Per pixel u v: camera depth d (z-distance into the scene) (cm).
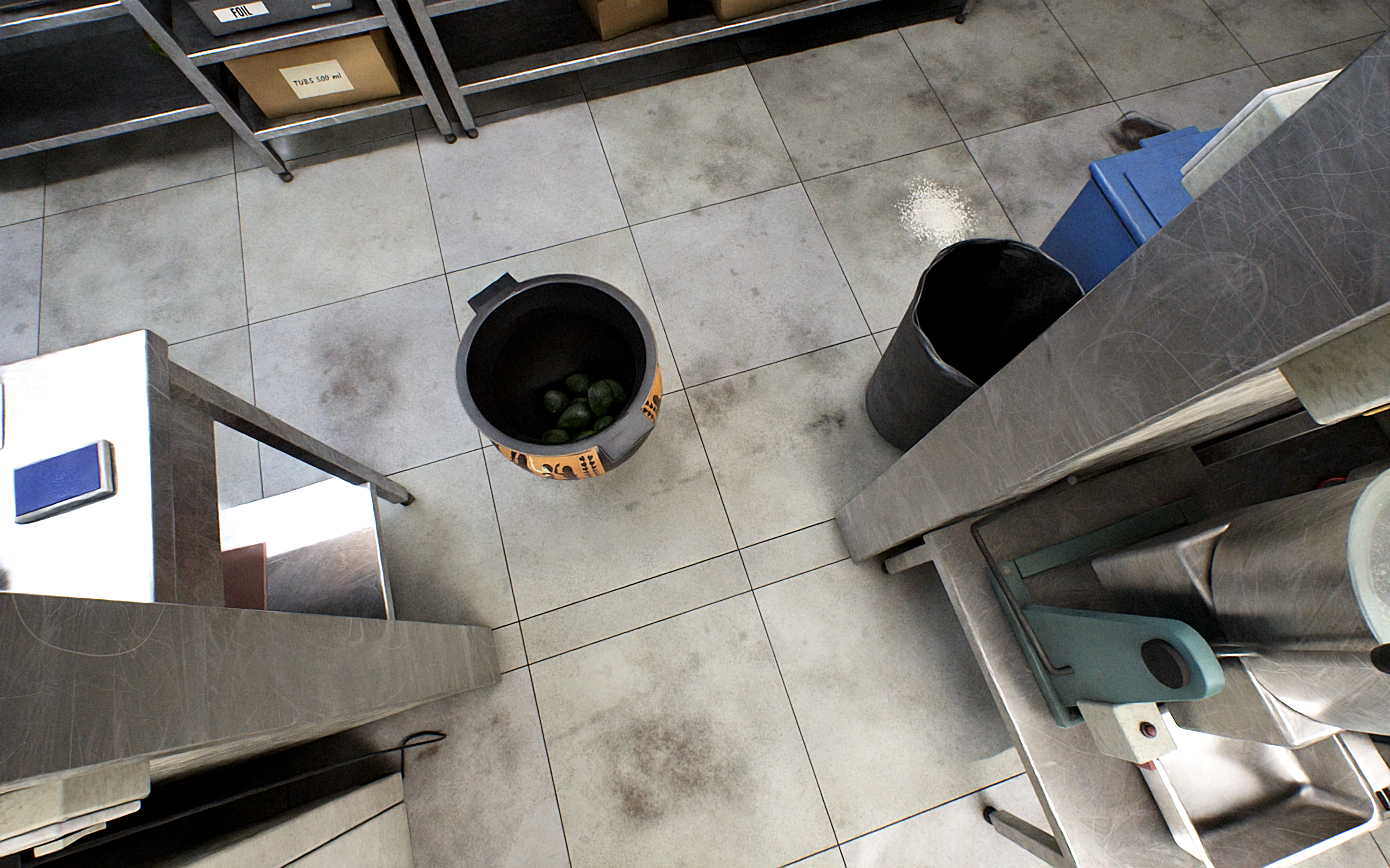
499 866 140.1
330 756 147.3
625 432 128.2
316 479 170.1
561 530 166.0
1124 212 127.4
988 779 146.9
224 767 130.3
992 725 150.9
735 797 145.2
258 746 101.4
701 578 162.1
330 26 165.1
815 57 225.0
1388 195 36.6
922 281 132.0
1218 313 48.6
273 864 96.0
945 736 150.0
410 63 180.5
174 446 90.3
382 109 191.0
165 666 57.6
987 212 202.5
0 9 156.7
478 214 200.4
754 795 145.4
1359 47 229.2
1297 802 108.6
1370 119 36.4
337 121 190.0
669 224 199.7
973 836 143.0
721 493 169.8
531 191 203.7
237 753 101.1
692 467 172.3
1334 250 40.0
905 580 162.4
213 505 94.7
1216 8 235.5
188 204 200.7
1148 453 132.0
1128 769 110.6
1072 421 68.0
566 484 170.3
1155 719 95.2
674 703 151.9
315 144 209.4
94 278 191.0
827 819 143.8
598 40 199.7
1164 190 128.2
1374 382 46.3
